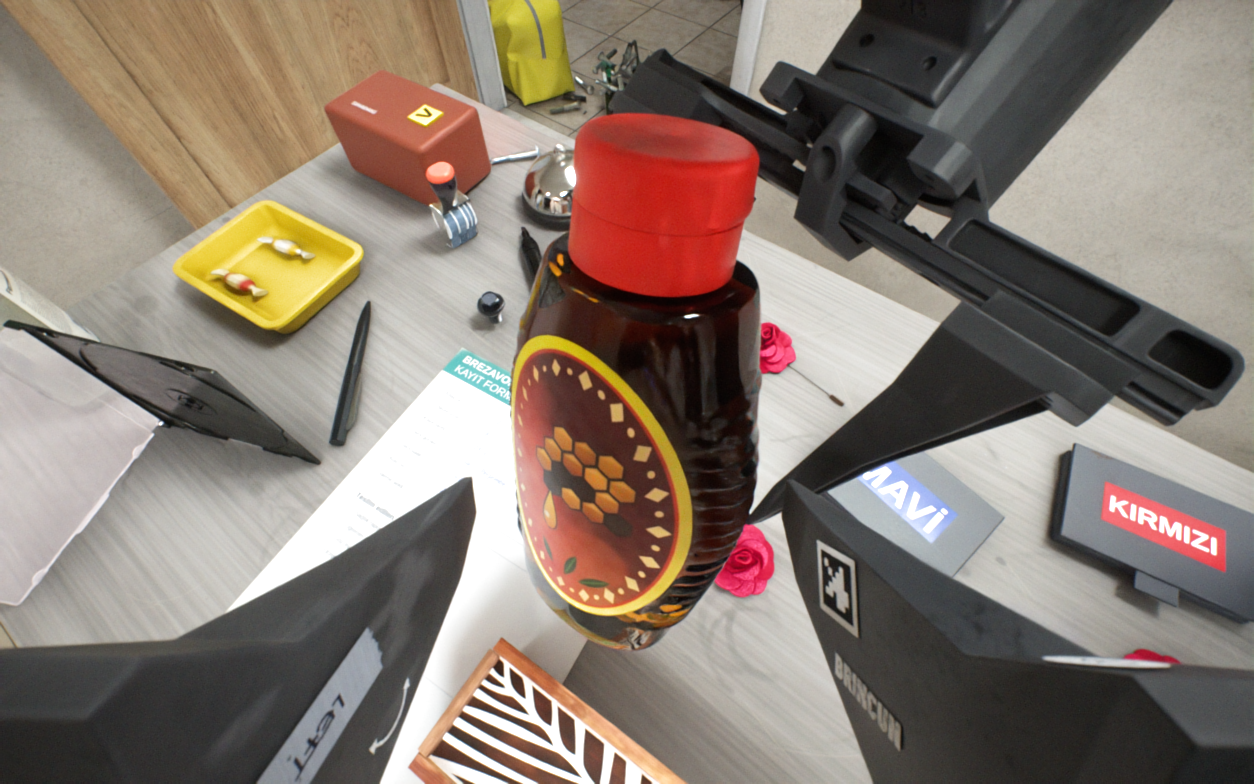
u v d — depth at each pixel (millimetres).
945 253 132
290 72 1539
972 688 66
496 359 454
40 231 1443
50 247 1476
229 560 371
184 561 372
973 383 109
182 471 406
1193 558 347
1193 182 993
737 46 1328
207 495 396
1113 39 114
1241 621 337
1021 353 100
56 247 1486
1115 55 118
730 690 326
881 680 85
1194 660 330
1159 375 108
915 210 1347
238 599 358
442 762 263
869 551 92
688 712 321
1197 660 330
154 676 51
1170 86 926
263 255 516
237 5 1366
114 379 366
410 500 391
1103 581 355
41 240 1454
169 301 493
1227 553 349
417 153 485
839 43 136
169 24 1282
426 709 323
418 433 419
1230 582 339
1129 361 110
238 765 61
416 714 322
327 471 404
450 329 471
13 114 1296
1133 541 353
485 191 564
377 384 443
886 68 120
